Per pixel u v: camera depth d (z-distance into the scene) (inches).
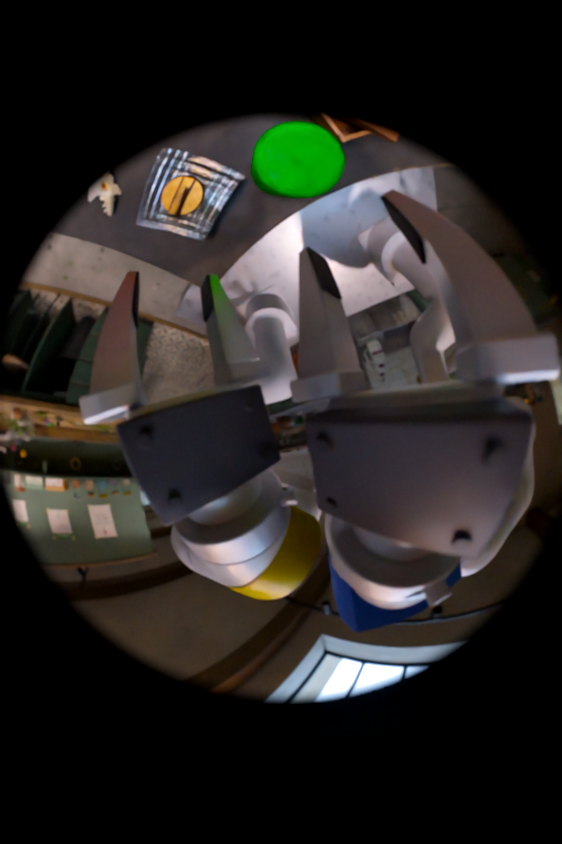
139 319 31.52
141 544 25.04
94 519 15.73
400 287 12.12
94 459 23.60
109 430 29.24
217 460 2.29
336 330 2.37
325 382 2.35
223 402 2.47
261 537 2.22
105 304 19.27
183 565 44.51
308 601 27.42
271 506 2.65
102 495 20.78
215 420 2.34
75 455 17.68
